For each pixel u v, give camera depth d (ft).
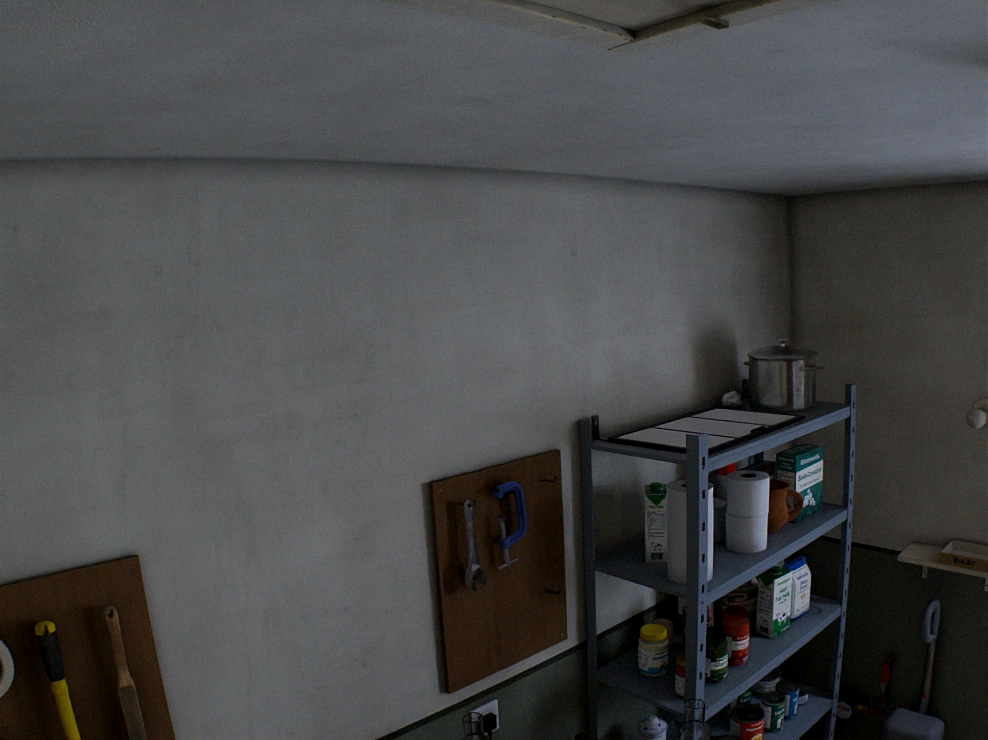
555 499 5.983
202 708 4.243
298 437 4.586
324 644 4.775
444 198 5.175
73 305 3.684
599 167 5.556
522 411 5.765
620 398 6.492
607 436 6.415
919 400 7.341
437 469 5.284
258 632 4.471
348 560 4.862
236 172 4.213
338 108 3.217
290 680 4.624
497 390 5.592
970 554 6.947
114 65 2.241
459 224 5.273
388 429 5.004
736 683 6.025
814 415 6.631
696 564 5.404
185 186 4.027
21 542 3.558
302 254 4.525
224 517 4.302
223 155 4.034
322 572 4.742
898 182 6.807
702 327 7.224
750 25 2.288
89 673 3.753
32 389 3.571
